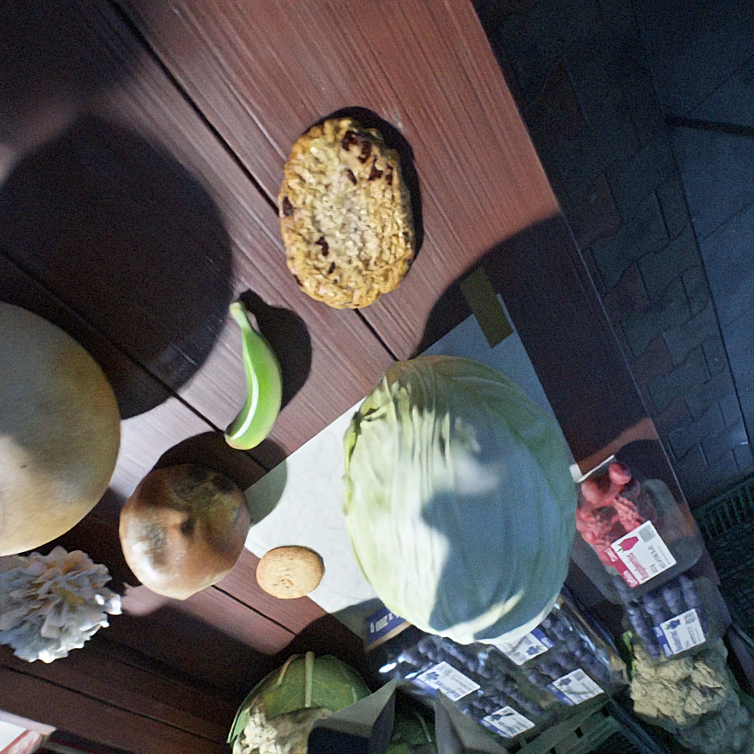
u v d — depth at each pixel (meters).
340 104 0.220
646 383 1.424
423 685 0.428
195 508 0.302
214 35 0.201
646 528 0.337
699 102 1.006
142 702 0.448
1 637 0.337
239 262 0.256
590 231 1.140
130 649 0.472
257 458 0.334
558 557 0.226
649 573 0.370
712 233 1.175
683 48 0.948
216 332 0.277
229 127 0.220
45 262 0.246
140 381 0.291
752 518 1.842
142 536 0.294
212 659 0.476
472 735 0.185
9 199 0.228
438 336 0.294
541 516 0.211
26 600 0.333
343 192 0.232
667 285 1.246
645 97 0.989
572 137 1.019
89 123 0.214
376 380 0.308
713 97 1.004
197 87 0.211
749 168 1.095
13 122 0.211
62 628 0.347
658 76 0.970
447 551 0.211
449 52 0.213
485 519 0.202
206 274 0.258
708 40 0.945
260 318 0.275
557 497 0.219
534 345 0.305
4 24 0.193
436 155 0.236
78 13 0.193
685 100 1.001
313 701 0.405
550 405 0.334
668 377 1.419
